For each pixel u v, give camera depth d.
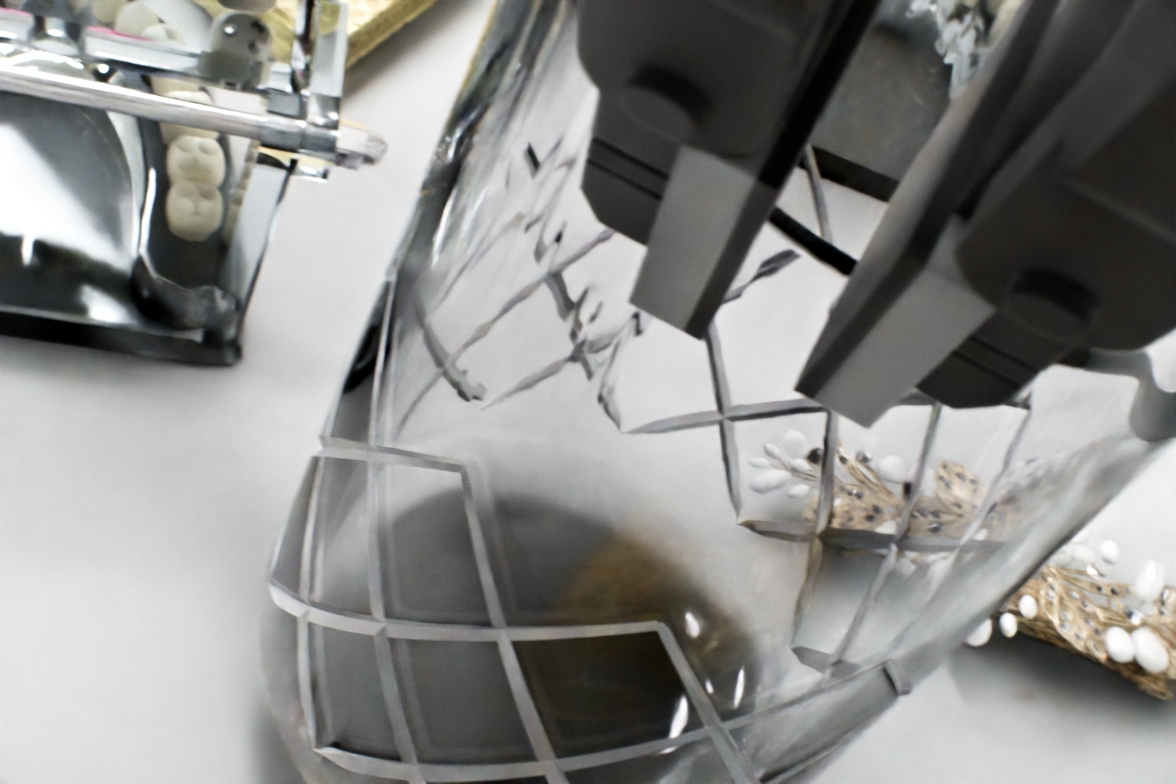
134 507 0.281
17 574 0.266
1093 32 0.094
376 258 0.332
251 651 0.273
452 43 0.377
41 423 0.284
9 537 0.270
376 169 0.346
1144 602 0.332
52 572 0.269
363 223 0.336
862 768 0.301
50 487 0.277
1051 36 0.101
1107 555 0.335
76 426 0.286
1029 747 0.318
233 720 0.265
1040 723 0.322
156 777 0.255
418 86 0.365
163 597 0.273
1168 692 0.332
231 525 0.285
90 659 0.262
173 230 0.296
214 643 0.271
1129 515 0.365
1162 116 0.064
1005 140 0.096
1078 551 0.335
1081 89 0.081
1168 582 0.357
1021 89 0.101
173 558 0.278
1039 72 0.097
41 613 0.264
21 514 0.273
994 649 0.329
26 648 0.260
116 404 0.291
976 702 0.319
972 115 0.105
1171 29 0.067
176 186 0.294
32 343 0.292
